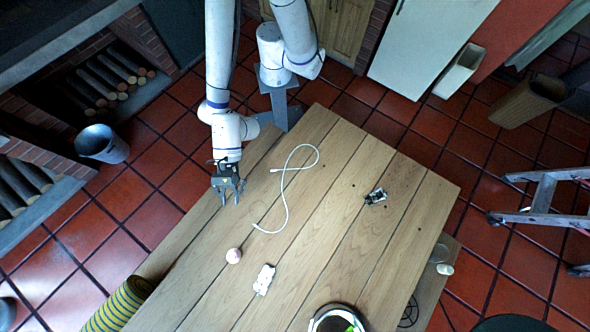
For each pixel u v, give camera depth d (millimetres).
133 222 1705
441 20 1475
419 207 1009
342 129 1155
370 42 1904
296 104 2125
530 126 2066
